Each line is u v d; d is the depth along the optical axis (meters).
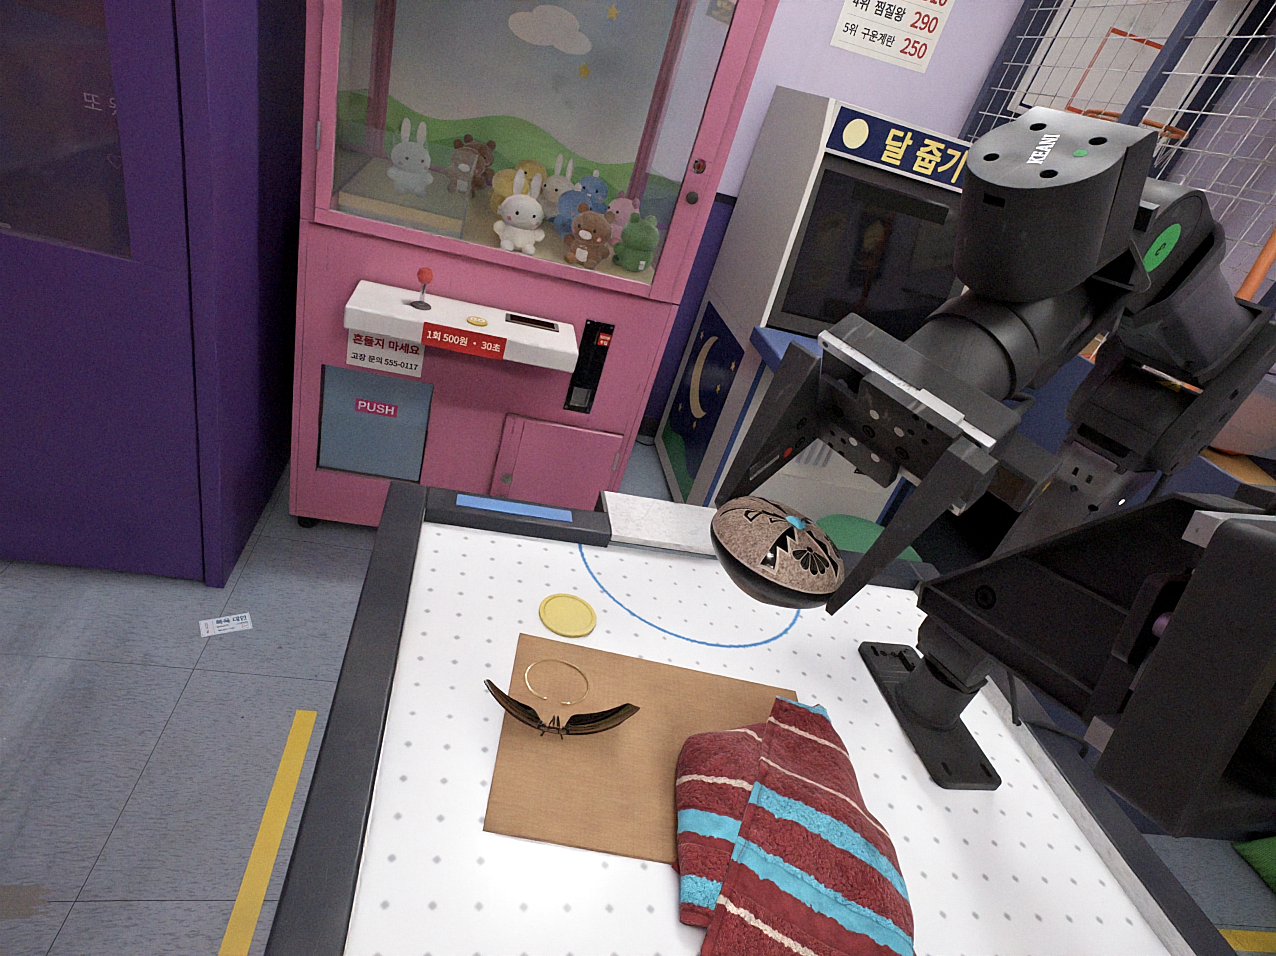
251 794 1.252
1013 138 0.319
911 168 1.886
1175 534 0.187
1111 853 0.653
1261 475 1.978
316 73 1.301
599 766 0.595
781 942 0.502
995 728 0.776
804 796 0.570
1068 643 0.211
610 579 0.817
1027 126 0.322
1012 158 0.310
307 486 1.786
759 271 2.047
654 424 2.846
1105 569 0.202
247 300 1.449
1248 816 0.169
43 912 1.038
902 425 0.332
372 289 1.482
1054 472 0.396
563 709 0.636
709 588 0.853
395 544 0.736
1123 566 0.198
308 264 1.487
